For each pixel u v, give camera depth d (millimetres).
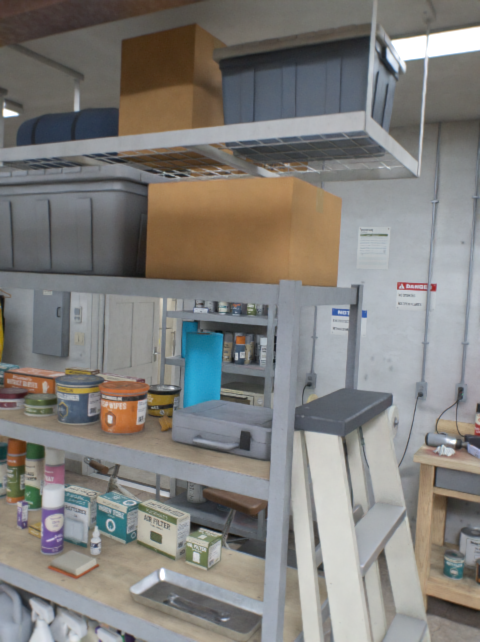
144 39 2243
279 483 1236
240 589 1610
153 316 5950
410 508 3818
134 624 1450
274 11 2261
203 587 1579
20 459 2116
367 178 2362
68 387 1630
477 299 3576
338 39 1832
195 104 2155
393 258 3816
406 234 3770
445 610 3267
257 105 1998
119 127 2321
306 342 4133
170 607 1456
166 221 1446
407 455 3815
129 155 2268
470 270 3570
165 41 2192
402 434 3827
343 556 1203
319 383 4096
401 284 3794
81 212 1549
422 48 2392
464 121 3578
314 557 1248
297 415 1255
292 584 1650
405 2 2142
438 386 3706
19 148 2279
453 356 3656
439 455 3145
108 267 1532
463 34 2299
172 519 1759
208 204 1385
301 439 1260
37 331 5298
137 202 1553
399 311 3809
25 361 5527
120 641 1626
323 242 1466
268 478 1270
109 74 3054
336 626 1207
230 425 1429
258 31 2448
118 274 1536
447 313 3664
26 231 1666
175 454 1412
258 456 1394
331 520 1217
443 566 3279
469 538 3350
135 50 2267
